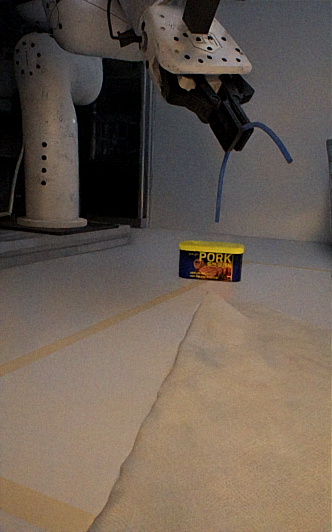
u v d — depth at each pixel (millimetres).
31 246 735
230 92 500
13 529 196
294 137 1147
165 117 1286
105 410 292
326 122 1112
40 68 781
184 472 228
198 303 548
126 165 1513
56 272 685
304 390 328
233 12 1165
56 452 248
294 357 386
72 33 591
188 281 663
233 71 502
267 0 1128
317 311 538
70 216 857
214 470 234
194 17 493
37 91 793
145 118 1288
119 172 1528
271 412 293
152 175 1327
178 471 228
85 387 321
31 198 839
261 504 213
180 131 1274
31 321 458
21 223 842
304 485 227
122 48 633
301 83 1122
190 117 1255
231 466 238
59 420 279
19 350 383
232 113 478
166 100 487
